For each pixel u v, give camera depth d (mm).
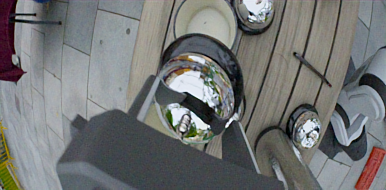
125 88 992
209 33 265
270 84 267
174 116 110
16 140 1753
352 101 333
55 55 1059
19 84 1318
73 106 1127
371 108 242
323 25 223
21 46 1166
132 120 52
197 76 101
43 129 1337
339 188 890
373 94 226
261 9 203
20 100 1386
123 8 878
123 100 1014
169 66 114
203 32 266
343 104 470
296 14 231
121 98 1014
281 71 258
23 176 2124
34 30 1065
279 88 265
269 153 225
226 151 117
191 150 57
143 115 73
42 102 1235
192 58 108
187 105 102
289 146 212
